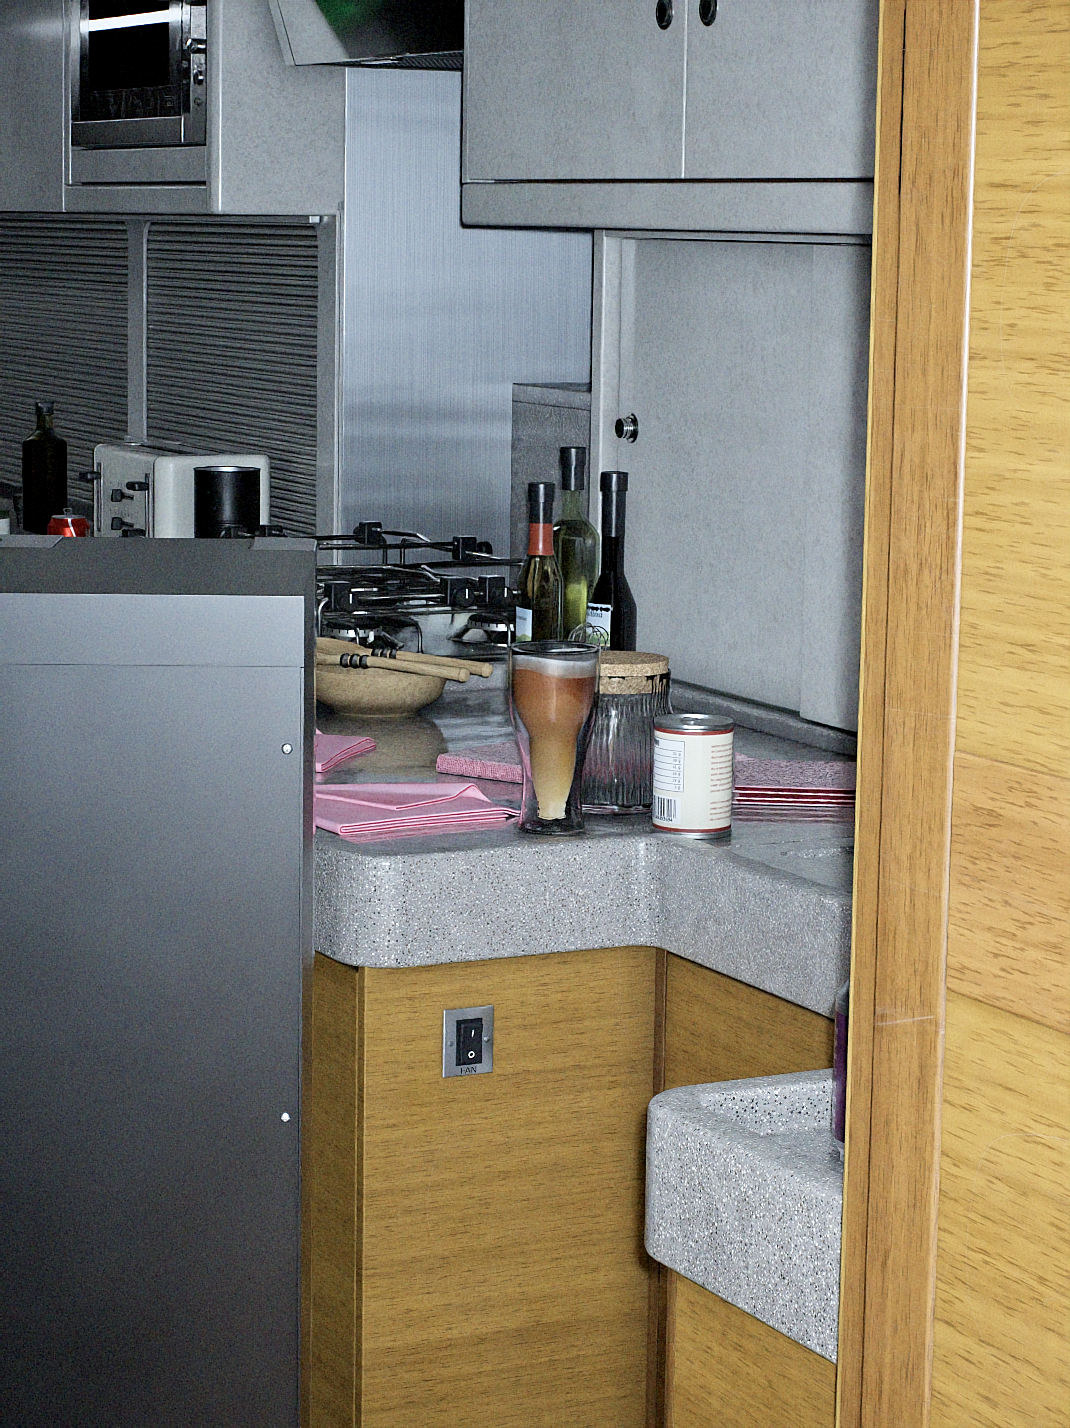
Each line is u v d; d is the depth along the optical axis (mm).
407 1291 2950
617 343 4124
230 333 5285
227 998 2295
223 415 5332
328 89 4832
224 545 2571
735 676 3913
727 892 2866
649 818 3239
